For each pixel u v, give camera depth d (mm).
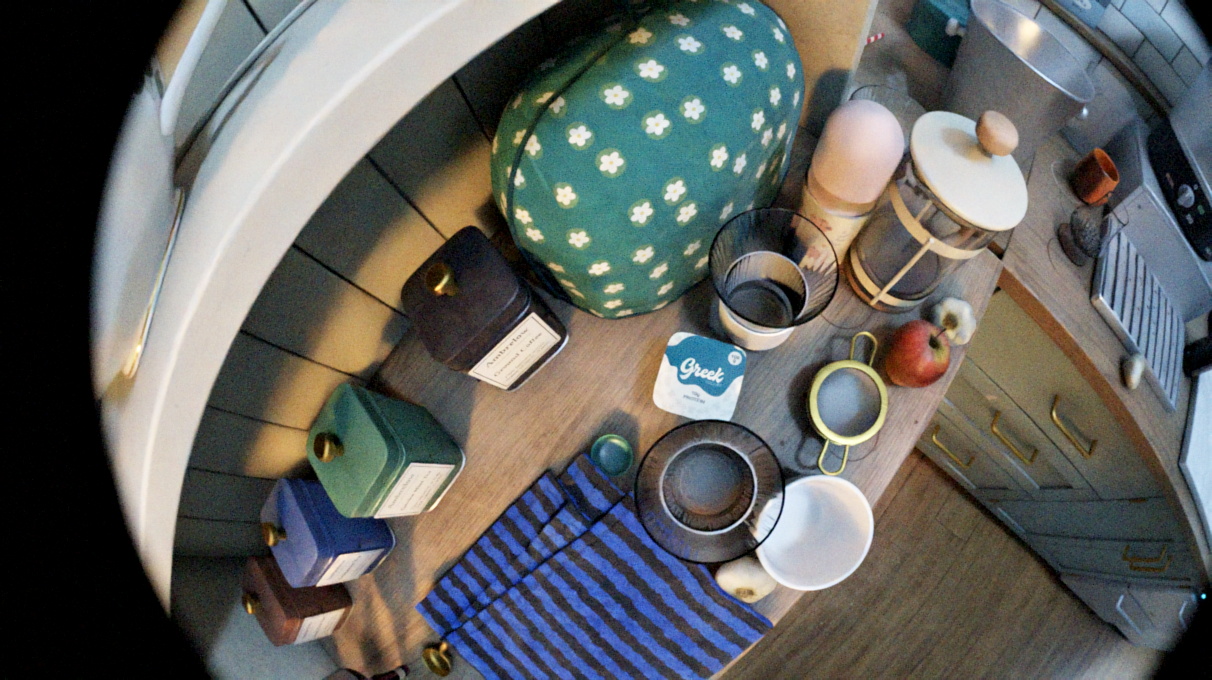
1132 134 354
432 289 257
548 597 304
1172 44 203
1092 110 465
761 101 278
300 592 234
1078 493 560
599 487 329
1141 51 296
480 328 273
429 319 276
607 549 312
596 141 237
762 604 311
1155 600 362
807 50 362
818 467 318
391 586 314
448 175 331
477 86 291
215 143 75
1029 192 435
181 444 53
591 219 263
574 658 283
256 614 181
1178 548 282
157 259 52
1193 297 292
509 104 260
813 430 359
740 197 329
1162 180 291
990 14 348
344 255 279
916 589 1022
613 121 234
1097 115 462
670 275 349
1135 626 444
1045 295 387
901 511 1116
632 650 286
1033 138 361
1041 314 396
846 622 1010
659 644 288
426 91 87
